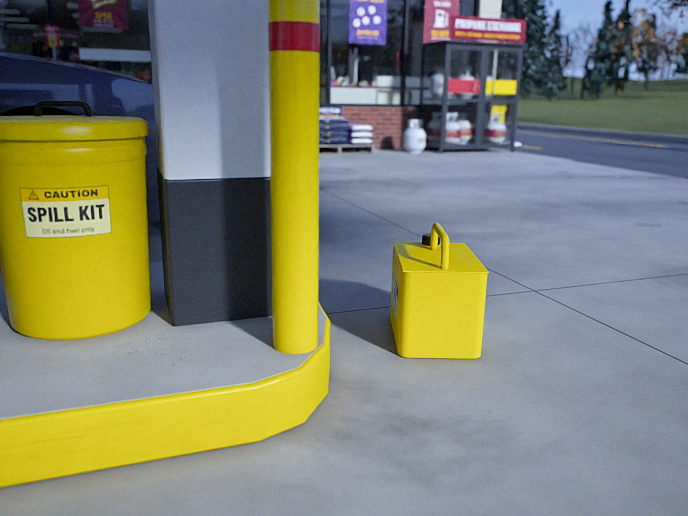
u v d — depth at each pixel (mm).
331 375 1680
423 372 1708
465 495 1181
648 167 7176
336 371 1705
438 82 8447
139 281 1603
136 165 1535
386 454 1313
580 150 9471
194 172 1535
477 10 9008
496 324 2082
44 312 1480
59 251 1439
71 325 1496
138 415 1227
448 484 1214
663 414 1501
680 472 1267
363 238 3316
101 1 7339
